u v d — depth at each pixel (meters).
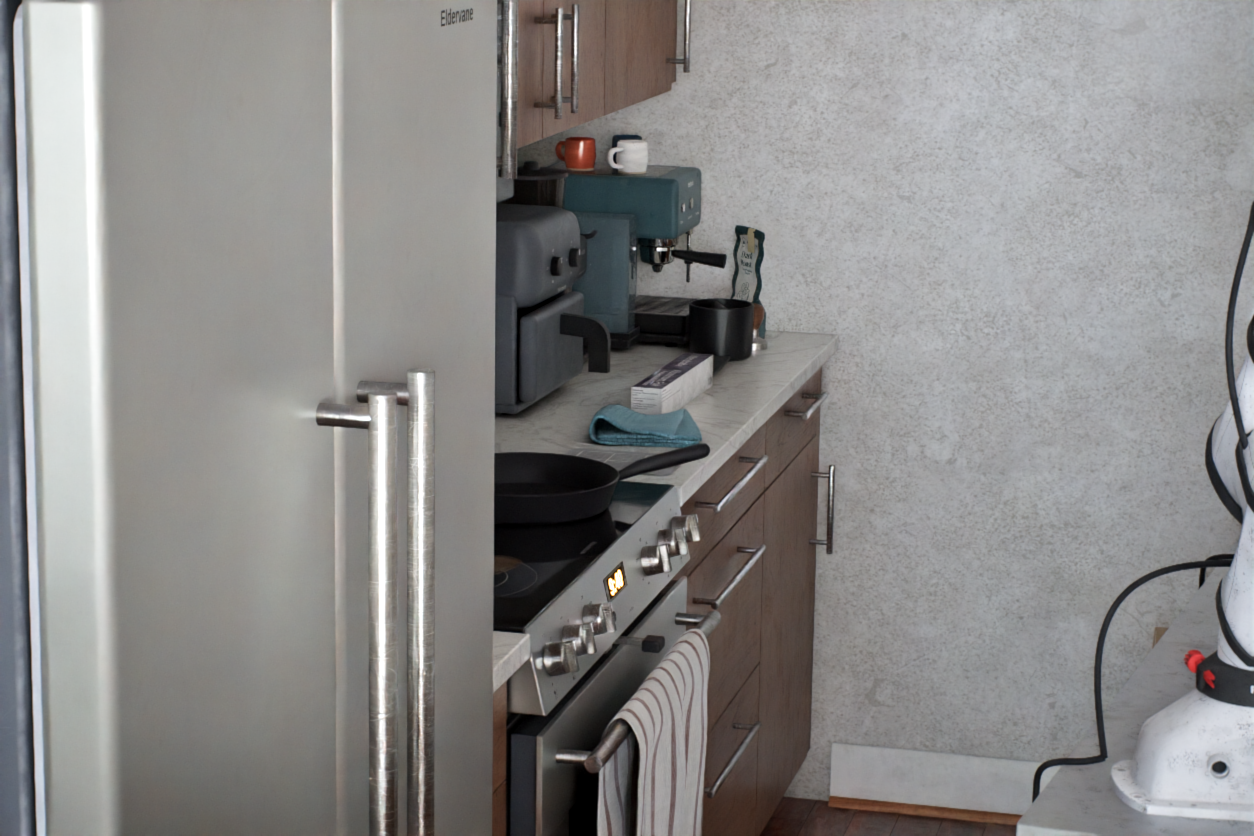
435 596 2.419
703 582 4.334
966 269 5.148
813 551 5.292
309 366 2.081
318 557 2.127
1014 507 5.213
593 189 5.043
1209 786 2.780
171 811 1.881
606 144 5.269
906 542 5.277
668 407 4.473
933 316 5.180
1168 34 4.977
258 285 1.971
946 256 5.152
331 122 2.092
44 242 1.727
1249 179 4.991
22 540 1.777
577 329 4.514
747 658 4.717
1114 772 2.864
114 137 1.723
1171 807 2.767
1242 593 2.762
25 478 1.775
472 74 2.423
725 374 4.831
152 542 1.821
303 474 2.084
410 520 2.194
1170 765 2.780
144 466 1.800
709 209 5.245
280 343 2.020
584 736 3.508
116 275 1.739
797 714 5.222
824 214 5.193
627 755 3.608
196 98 1.843
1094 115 5.036
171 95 1.803
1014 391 5.170
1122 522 5.169
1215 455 2.819
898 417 5.234
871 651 5.336
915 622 5.304
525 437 4.316
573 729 3.453
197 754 1.919
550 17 4.350
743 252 5.167
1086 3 5.001
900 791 5.362
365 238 2.183
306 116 2.041
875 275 5.192
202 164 1.860
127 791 1.808
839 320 5.225
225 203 1.903
